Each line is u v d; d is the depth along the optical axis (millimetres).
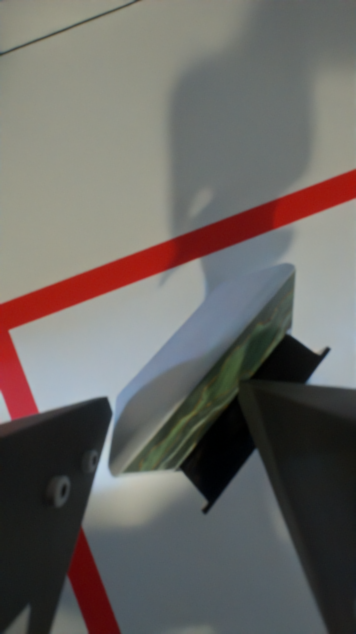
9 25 201
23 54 215
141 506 195
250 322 78
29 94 213
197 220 205
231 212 205
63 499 52
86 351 202
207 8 214
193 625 190
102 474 197
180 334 121
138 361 201
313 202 204
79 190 208
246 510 193
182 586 191
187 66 212
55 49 215
